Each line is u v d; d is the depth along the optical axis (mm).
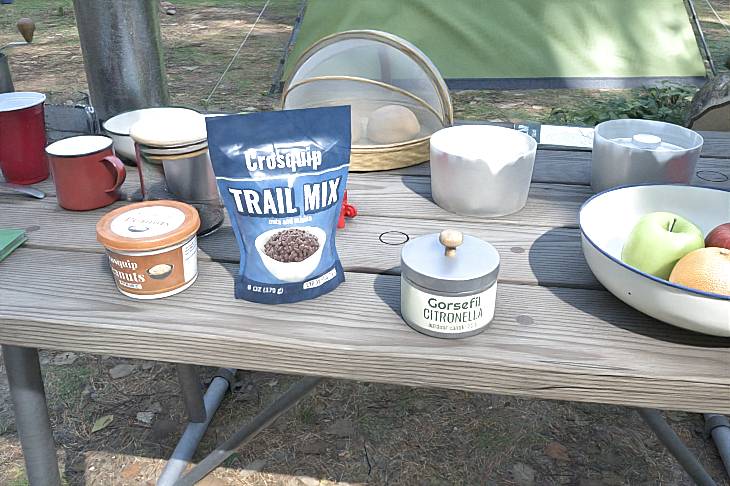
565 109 3955
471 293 590
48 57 5438
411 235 801
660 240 647
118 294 684
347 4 4362
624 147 844
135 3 1095
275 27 6640
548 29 4419
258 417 1140
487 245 636
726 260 588
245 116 601
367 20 4375
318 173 625
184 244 668
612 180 874
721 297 534
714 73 4359
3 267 737
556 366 575
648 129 946
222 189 623
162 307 662
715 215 741
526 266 731
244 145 611
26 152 930
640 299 586
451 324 602
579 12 4409
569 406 1625
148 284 665
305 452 1491
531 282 704
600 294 678
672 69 4393
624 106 3482
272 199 619
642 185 747
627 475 1426
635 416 1589
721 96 2794
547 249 767
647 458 1468
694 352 589
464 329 606
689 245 641
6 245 759
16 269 733
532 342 605
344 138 635
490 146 860
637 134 954
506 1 4414
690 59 4387
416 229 816
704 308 549
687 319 564
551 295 677
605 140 866
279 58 5288
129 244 636
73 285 701
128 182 961
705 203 744
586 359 582
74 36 6308
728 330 555
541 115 3834
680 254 640
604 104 3778
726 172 981
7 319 650
